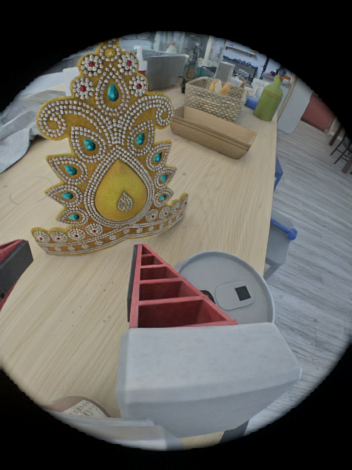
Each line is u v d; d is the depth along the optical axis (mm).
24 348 154
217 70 680
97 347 168
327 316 1188
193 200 308
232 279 98
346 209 2080
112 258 225
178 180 334
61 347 162
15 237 220
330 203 2071
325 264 1474
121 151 147
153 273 61
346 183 2563
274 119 685
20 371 141
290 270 1380
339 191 2324
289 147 2866
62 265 210
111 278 210
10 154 315
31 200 259
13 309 172
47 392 137
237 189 346
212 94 490
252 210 317
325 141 3694
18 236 222
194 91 503
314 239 1633
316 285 1333
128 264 224
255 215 310
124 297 200
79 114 115
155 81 591
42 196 267
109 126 128
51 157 131
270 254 602
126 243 240
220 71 678
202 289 92
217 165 385
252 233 284
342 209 2055
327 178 2477
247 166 404
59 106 108
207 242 261
